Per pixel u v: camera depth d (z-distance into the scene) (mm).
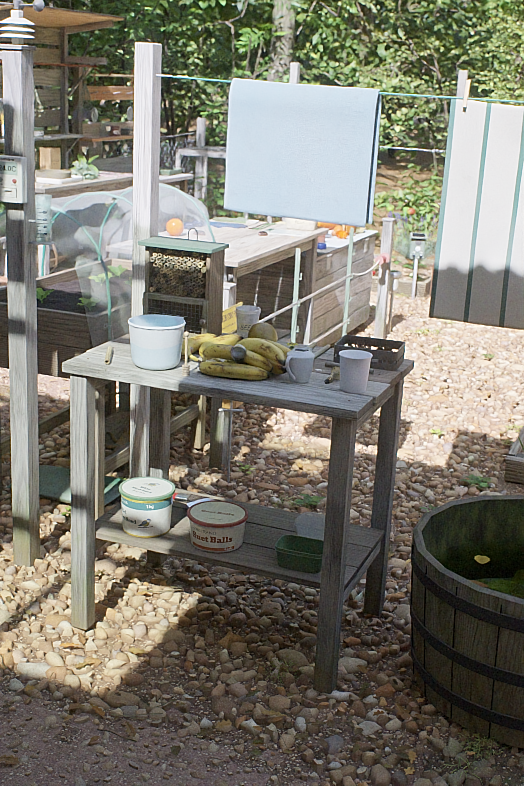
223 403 3997
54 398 4797
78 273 4064
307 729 2505
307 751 2402
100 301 3667
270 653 2793
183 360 2727
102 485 3538
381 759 2381
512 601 2330
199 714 2551
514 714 2418
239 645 2831
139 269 3264
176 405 4884
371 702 2616
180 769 2322
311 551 2727
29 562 3233
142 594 3096
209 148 8558
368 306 6448
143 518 2790
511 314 2895
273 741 2457
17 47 2794
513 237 2843
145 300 2959
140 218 3218
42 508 3666
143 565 3260
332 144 2943
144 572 3181
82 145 7076
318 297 5495
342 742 2459
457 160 2851
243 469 4108
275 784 2291
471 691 2462
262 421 4627
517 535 2933
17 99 2841
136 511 2787
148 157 3157
